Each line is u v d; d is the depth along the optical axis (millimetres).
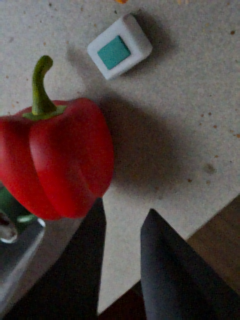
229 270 1630
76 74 262
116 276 378
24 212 616
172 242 100
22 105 306
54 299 67
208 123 232
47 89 283
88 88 263
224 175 248
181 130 245
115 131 273
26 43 268
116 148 282
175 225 296
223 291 85
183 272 90
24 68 283
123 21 209
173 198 281
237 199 1403
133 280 367
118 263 363
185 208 281
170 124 246
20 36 267
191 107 232
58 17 243
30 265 452
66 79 269
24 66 282
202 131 238
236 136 228
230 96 216
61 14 241
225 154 239
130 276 365
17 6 254
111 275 381
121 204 314
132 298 1905
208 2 194
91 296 70
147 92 242
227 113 223
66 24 243
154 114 248
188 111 235
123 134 271
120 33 213
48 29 252
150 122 253
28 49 270
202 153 247
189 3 199
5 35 274
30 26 258
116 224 332
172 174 269
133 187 296
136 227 321
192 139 244
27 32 262
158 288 101
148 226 116
